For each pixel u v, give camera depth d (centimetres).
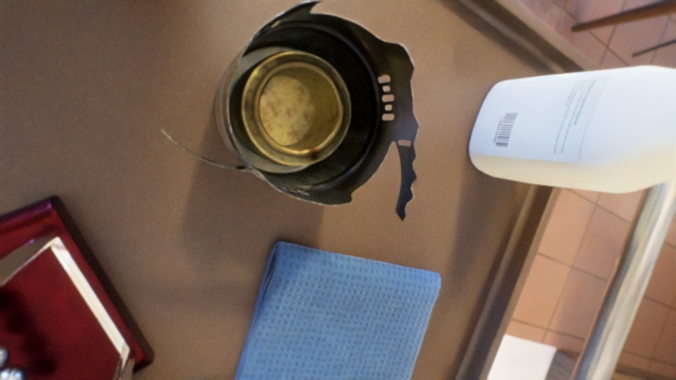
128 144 25.0
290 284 29.0
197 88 26.2
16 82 22.3
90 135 24.1
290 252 29.0
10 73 22.2
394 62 21.3
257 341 29.3
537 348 171.4
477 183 37.1
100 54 23.7
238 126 24.7
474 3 33.6
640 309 199.7
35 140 23.1
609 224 179.2
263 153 24.0
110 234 25.4
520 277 38.2
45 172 23.5
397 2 31.0
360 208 32.5
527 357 169.6
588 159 25.3
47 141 23.3
